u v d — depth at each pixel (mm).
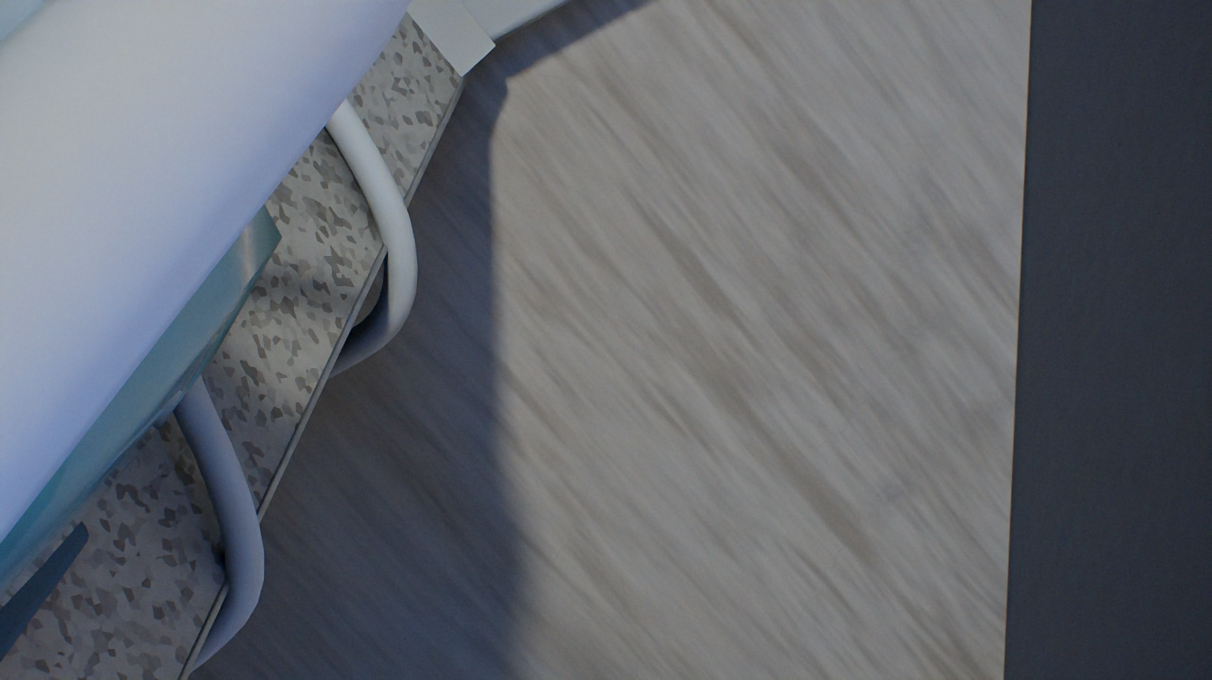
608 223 664
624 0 630
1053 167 71
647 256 667
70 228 273
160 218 284
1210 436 63
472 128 657
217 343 435
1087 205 69
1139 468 66
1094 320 68
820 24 623
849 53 626
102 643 481
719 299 670
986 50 618
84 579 483
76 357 269
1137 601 65
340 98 325
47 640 471
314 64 312
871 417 680
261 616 758
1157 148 67
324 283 565
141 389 390
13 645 465
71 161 278
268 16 307
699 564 717
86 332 271
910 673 722
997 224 642
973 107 627
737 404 686
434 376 700
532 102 650
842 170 643
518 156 659
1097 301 68
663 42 634
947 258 650
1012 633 70
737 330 674
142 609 491
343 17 318
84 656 476
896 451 684
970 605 706
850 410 680
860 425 682
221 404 527
